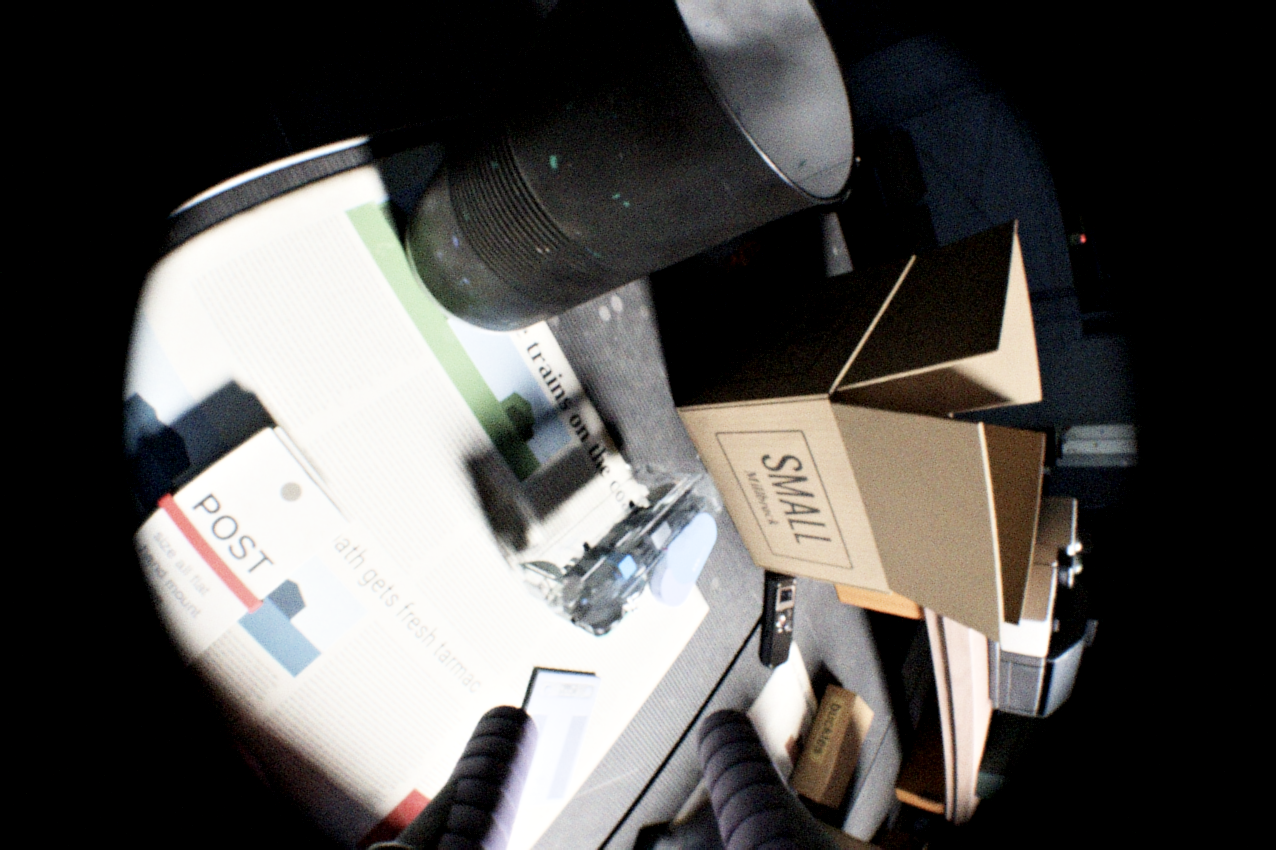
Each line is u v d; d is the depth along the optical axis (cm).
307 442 20.2
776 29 14.8
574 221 14.6
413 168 23.5
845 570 35.4
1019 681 47.6
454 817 5.8
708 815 36.9
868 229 267.8
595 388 31.5
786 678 47.2
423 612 23.5
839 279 44.4
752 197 11.9
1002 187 233.8
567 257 16.5
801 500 33.8
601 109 11.1
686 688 36.8
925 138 247.1
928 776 72.6
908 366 23.7
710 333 39.9
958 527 23.7
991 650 48.4
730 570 41.0
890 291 35.4
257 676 18.0
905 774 75.2
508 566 26.8
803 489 33.0
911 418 22.4
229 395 18.0
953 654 45.6
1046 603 43.1
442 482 24.4
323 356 20.7
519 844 26.2
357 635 21.2
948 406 46.4
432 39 96.6
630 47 9.6
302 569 19.8
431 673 23.5
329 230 20.8
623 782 32.1
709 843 36.7
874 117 258.7
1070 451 500.9
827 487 31.3
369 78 87.7
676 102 9.9
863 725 51.7
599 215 14.0
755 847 5.8
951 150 241.4
